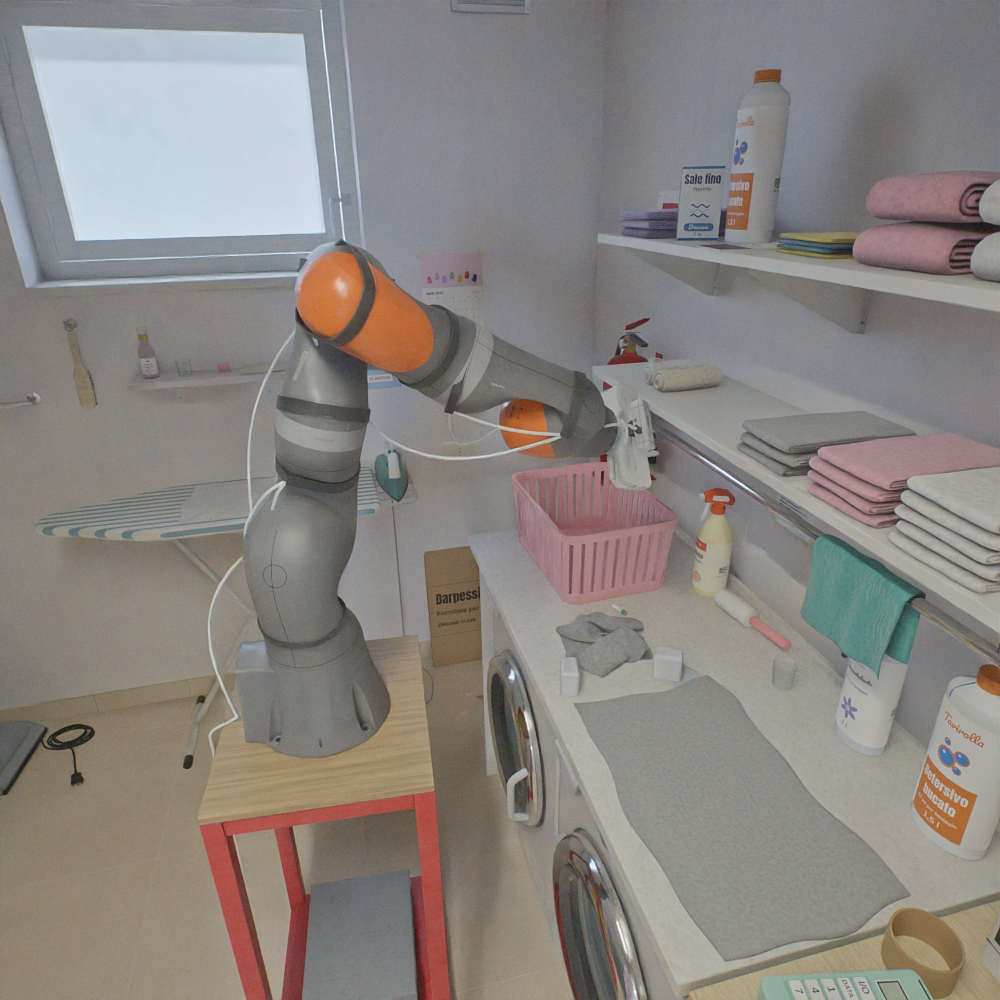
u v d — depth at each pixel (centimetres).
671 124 185.3
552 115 222.8
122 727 257.5
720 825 106.2
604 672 139.4
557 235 238.1
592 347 257.3
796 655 144.7
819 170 134.0
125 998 170.7
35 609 245.0
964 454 100.3
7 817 221.0
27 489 228.6
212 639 266.4
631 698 132.6
